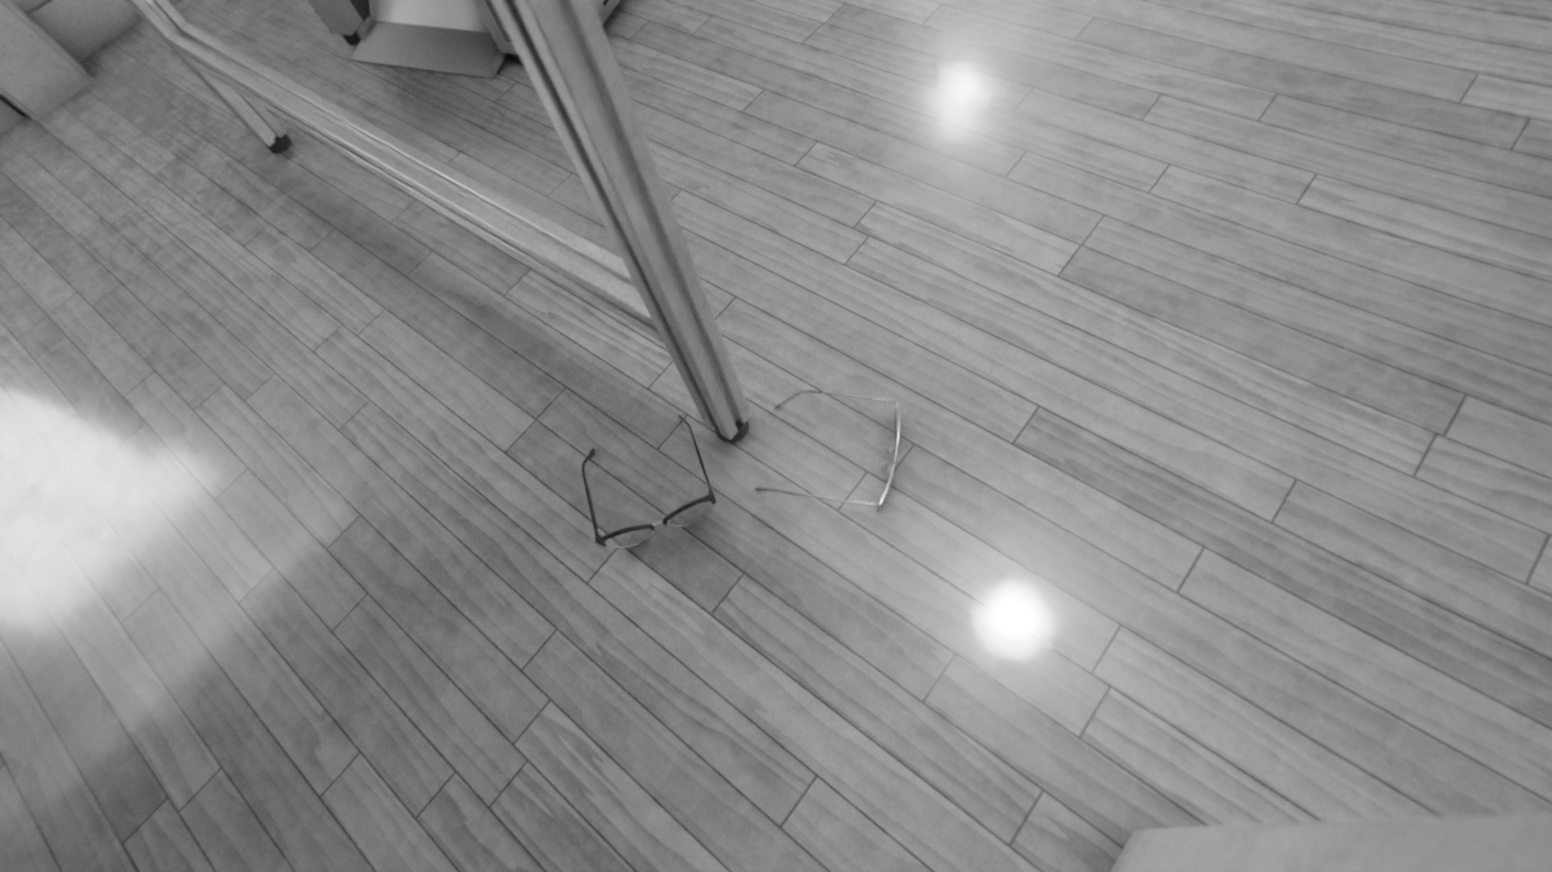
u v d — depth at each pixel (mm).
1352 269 830
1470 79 917
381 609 866
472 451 946
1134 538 741
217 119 1426
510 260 1093
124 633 919
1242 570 707
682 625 789
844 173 1046
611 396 944
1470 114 894
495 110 1271
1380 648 656
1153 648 691
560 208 1124
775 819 686
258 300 1161
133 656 901
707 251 1027
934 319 905
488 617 835
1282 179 903
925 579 762
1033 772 663
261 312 1146
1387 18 987
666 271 618
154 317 1189
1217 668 673
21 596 976
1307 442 751
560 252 765
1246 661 671
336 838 754
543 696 781
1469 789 601
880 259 963
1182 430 782
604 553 845
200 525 975
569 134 507
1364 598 677
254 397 1065
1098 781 650
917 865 647
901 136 1058
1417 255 823
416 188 880
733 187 1075
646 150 534
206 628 900
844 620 759
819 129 1097
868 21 1191
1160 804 634
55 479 1063
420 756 776
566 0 430
